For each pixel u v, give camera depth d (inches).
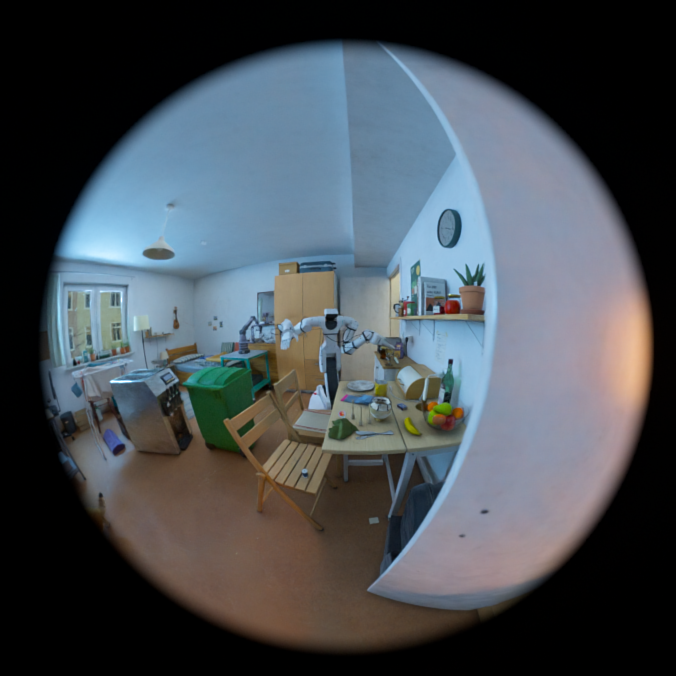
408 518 17.36
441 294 35.77
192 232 52.88
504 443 3.38
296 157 29.11
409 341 65.32
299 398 55.69
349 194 49.22
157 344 89.50
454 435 24.29
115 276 42.48
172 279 98.24
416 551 5.30
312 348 105.02
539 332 2.71
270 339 120.64
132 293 60.51
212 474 37.12
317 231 79.37
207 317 130.11
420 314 38.24
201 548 12.77
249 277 122.26
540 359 2.75
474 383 26.70
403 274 74.70
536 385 2.85
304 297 100.19
